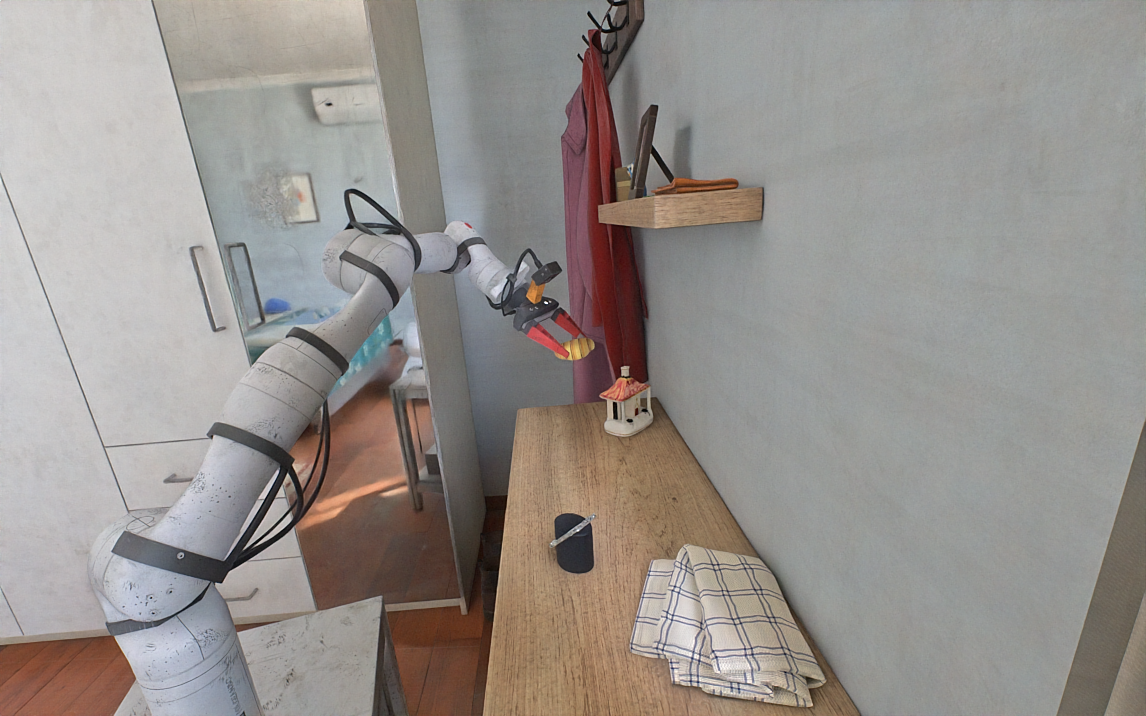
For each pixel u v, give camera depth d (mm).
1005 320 259
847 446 410
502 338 1846
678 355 931
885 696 387
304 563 1435
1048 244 234
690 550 569
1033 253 241
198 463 1329
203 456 1323
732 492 698
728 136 605
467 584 1563
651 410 1026
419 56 1510
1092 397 220
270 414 548
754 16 511
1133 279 201
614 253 1126
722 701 441
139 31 1039
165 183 1126
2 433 1288
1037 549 252
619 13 1126
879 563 381
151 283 1189
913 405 331
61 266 1172
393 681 830
